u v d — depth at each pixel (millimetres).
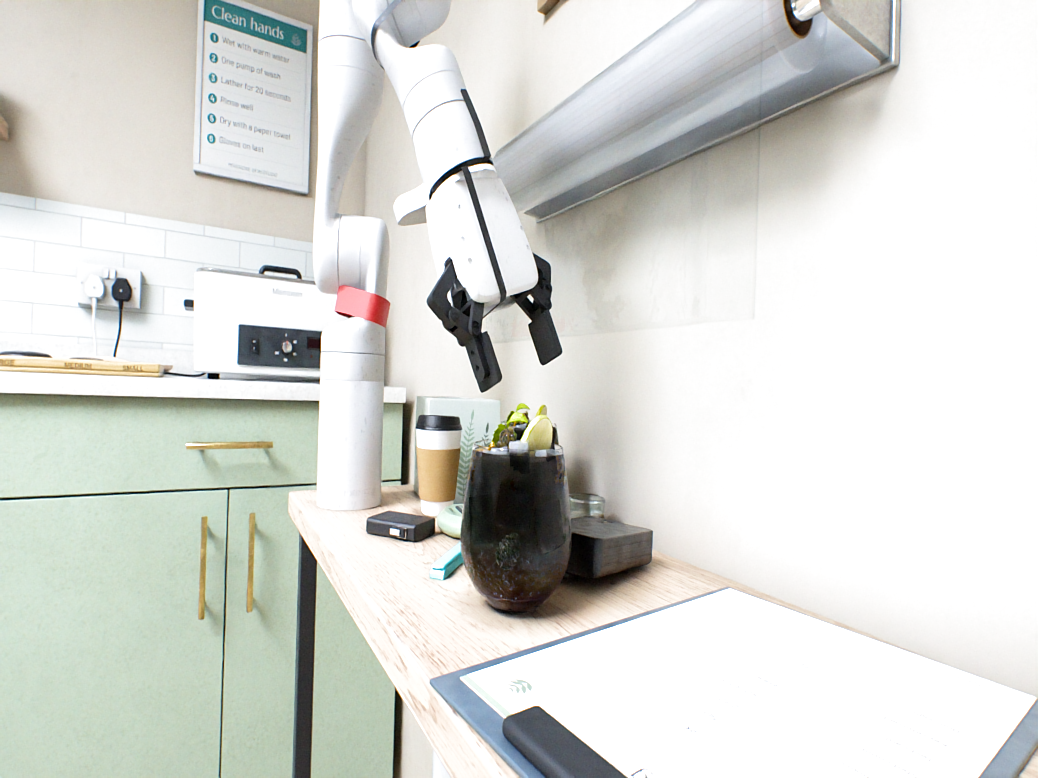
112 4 1557
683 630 415
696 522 607
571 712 304
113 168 1560
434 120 546
